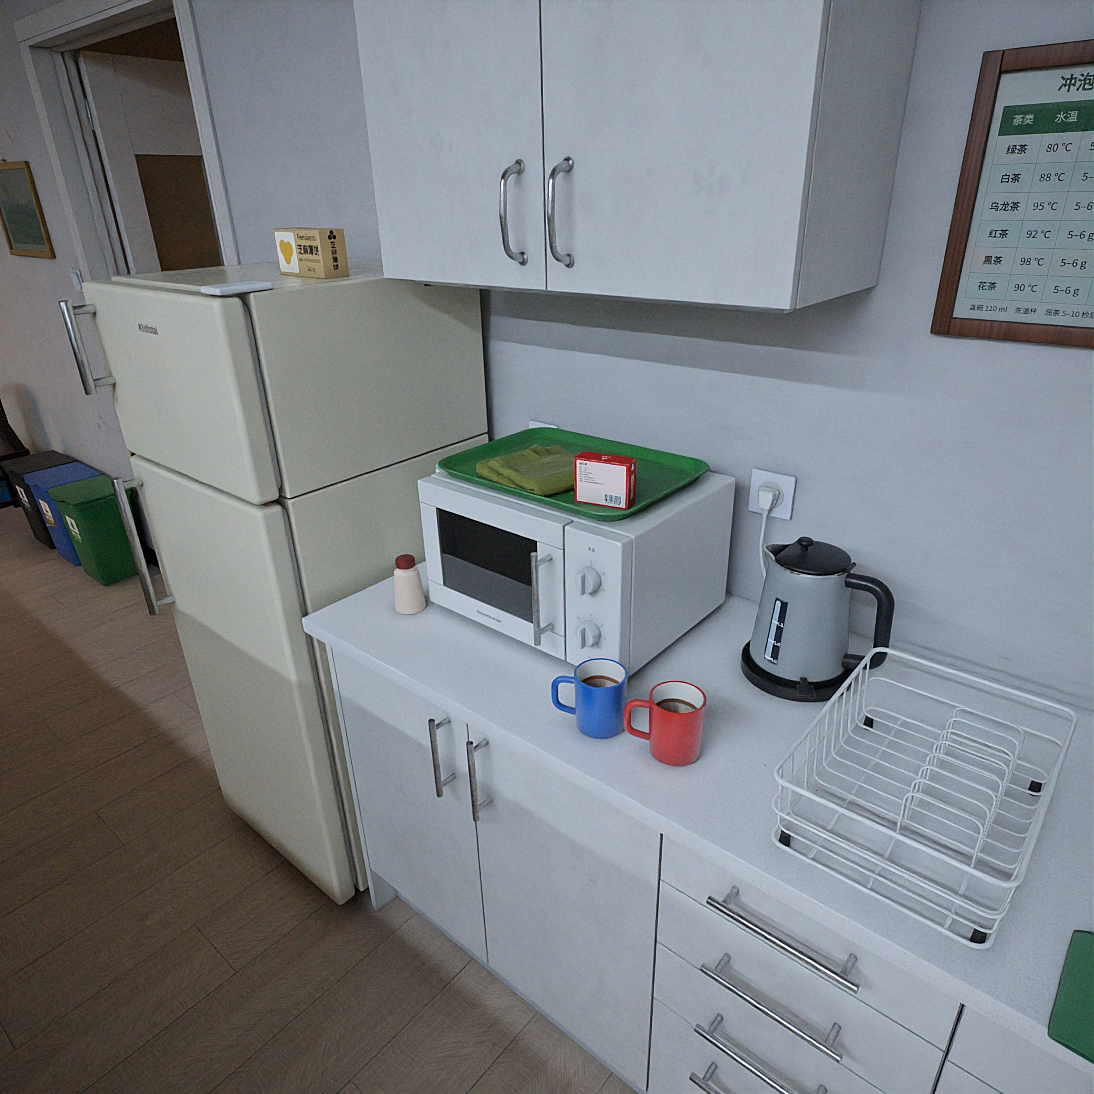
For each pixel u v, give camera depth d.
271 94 1.915
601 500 1.237
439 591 1.469
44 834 2.121
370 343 1.467
